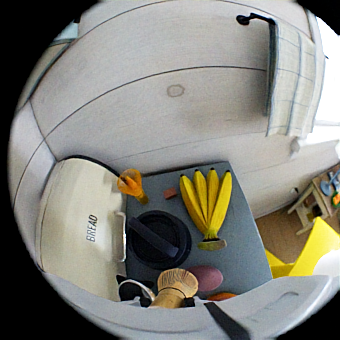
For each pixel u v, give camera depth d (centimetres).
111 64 16.2
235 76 24.0
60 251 7.9
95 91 19.1
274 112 24.0
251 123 34.4
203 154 40.1
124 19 8.4
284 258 74.8
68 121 20.6
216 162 43.8
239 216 28.2
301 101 21.9
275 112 24.1
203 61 20.8
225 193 28.4
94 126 25.1
